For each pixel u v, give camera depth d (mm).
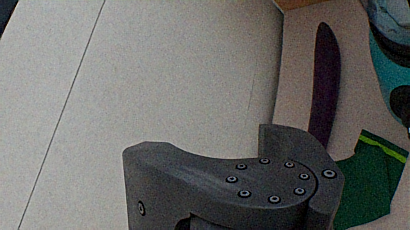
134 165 159
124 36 361
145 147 182
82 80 342
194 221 118
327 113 313
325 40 326
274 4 486
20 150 319
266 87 463
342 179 90
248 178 113
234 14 436
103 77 351
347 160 287
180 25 392
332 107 312
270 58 470
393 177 210
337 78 313
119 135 358
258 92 453
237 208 99
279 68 481
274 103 472
